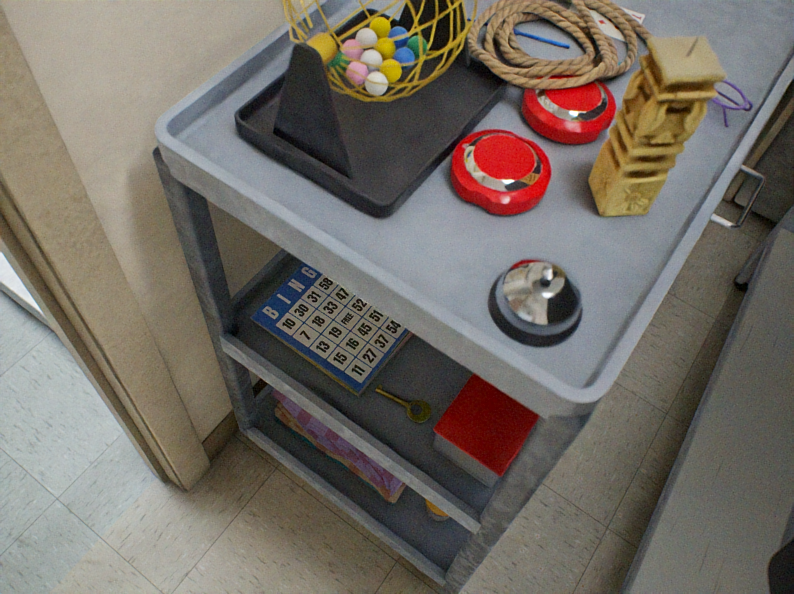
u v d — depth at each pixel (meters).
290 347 1.012
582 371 0.598
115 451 1.437
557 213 0.693
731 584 1.126
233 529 1.364
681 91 0.565
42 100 0.621
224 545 1.347
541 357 0.603
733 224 0.785
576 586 1.338
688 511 1.187
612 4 0.868
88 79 0.667
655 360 1.617
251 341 1.027
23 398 1.490
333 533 1.369
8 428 1.453
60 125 0.668
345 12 0.850
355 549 1.355
